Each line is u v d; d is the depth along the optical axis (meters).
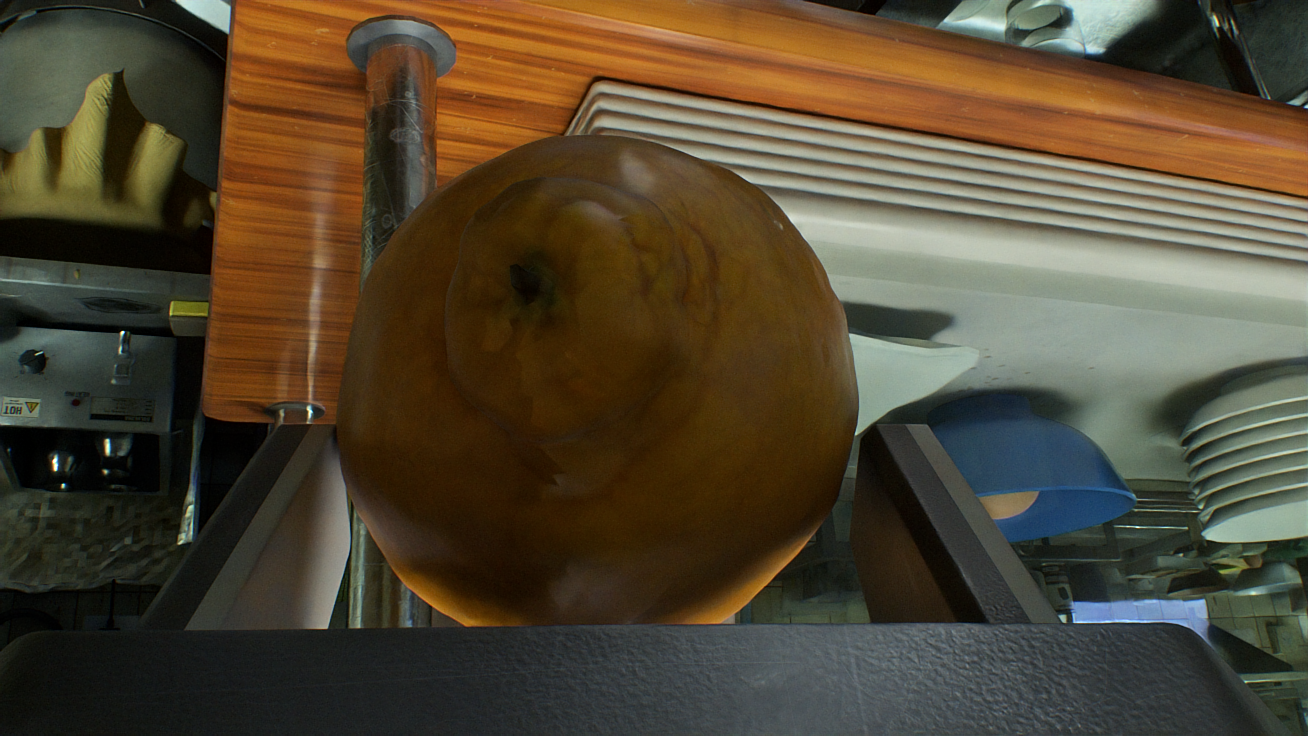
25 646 0.083
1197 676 0.084
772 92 0.349
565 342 0.107
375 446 0.129
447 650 0.084
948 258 0.376
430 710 0.079
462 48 0.318
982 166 0.380
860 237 0.356
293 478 0.132
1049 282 0.401
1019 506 0.533
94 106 1.754
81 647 0.083
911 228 0.357
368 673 0.082
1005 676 0.084
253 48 0.312
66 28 1.851
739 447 0.124
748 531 0.129
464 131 0.357
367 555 0.253
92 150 1.743
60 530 1.962
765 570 0.139
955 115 0.370
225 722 0.077
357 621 0.249
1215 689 0.083
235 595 0.108
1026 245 0.374
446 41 0.312
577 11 0.309
